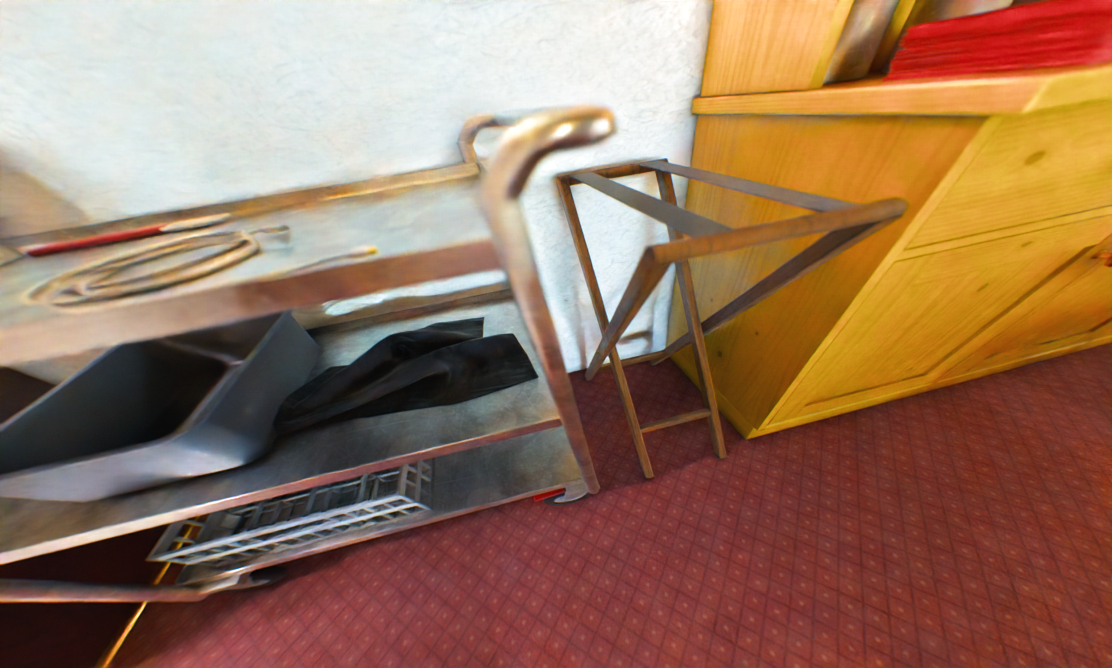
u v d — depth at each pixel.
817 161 0.435
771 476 0.787
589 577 0.667
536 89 0.533
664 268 0.298
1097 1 0.257
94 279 0.307
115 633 0.681
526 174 0.176
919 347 0.661
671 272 0.914
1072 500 0.675
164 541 0.549
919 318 0.563
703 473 0.813
